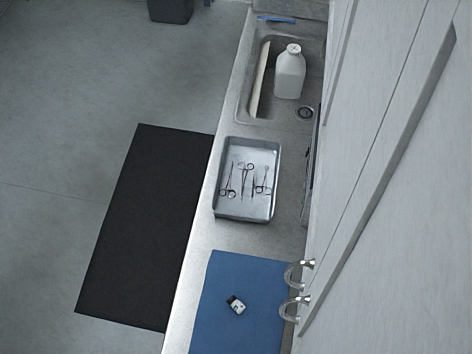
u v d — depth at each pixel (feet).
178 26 11.292
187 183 8.932
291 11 6.937
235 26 11.325
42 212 8.572
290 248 5.039
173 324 4.582
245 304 4.661
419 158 1.038
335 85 3.055
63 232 8.373
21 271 7.942
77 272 7.984
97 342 7.358
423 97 1.016
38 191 8.805
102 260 8.081
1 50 10.883
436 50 0.917
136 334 7.459
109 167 9.123
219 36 11.118
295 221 5.208
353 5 2.522
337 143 2.581
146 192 8.812
